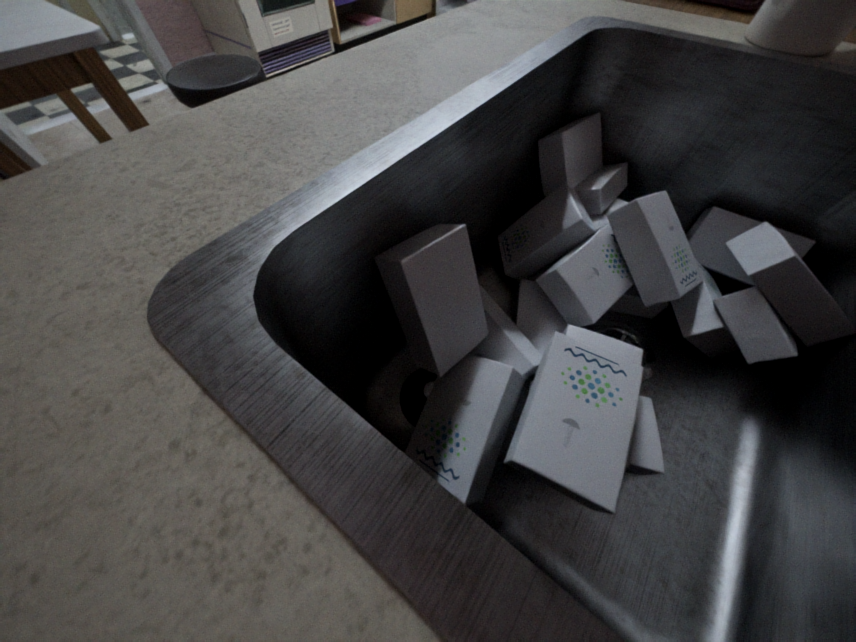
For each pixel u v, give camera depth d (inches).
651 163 15.70
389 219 8.08
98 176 6.84
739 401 12.10
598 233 12.31
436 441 9.44
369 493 3.48
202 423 3.98
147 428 3.93
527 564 3.16
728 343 12.10
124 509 3.45
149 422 3.97
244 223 5.91
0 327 4.70
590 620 2.94
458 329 9.62
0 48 24.14
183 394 4.18
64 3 94.87
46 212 6.15
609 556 9.41
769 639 7.67
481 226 13.92
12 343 4.55
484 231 14.59
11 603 3.01
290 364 4.32
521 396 12.14
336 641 2.91
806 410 10.35
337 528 3.39
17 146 50.23
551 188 14.86
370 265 8.43
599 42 13.39
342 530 3.32
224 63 46.27
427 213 9.50
